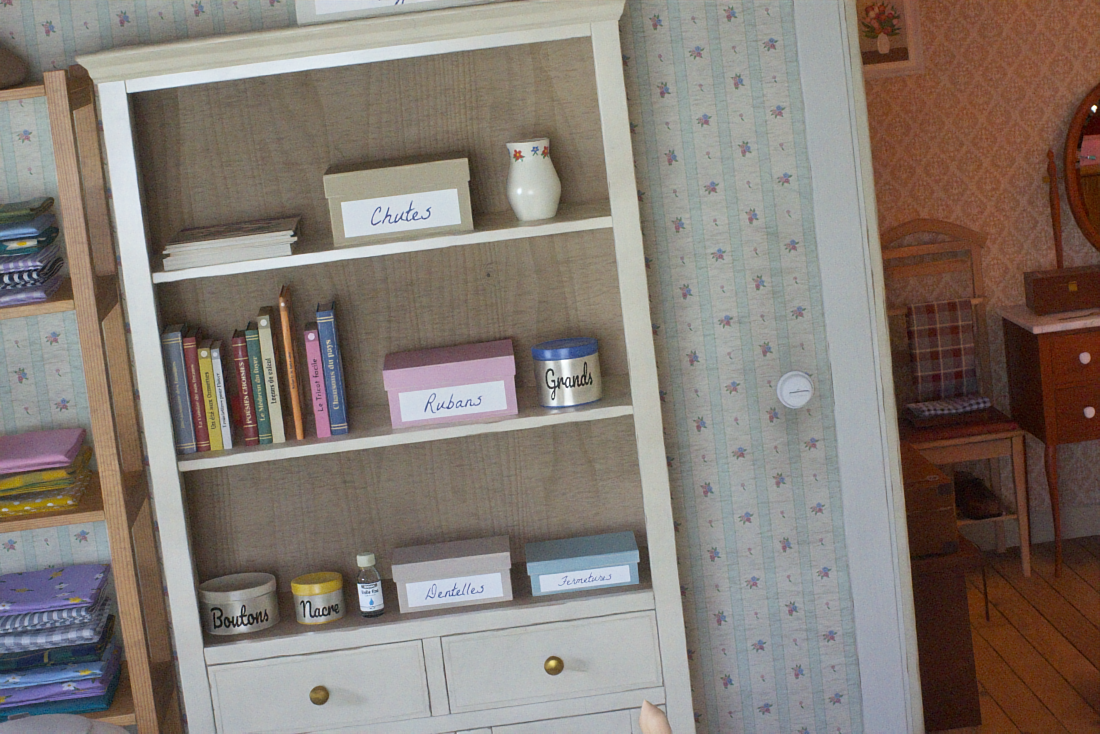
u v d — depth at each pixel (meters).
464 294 4.487
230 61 4.054
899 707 4.675
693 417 4.578
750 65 4.485
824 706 4.680
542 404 4.285
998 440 7.501
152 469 4.156
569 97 4.444
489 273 4.484
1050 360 7.412
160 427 4.146
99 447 4.127
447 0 4.070
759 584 4.635
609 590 4.287
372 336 4.488
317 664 4.226
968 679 6.212
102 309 4.179
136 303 4.112
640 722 2.517
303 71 4.407
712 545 4.618
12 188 4.436
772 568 4.632
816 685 4.673
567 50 4.431
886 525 4.619
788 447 4.598
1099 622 6.995
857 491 4.605
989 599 7.376
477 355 4.276
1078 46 7.737
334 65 4.072
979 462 7.924
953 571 6.166
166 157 4.415
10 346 4.479
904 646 4.672
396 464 4.527
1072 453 7.939
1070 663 6.649
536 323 4.503
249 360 4.226
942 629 6.187
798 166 4.519
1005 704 6.373
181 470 4.186
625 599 4.242
